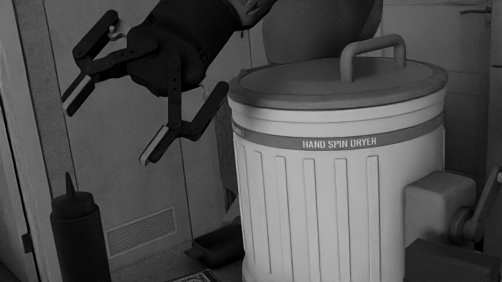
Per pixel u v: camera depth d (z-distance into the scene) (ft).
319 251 2.118
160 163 9.092
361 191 2.028
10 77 7.401
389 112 1.953
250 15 1.863
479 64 9.215
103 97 8.297
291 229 2.141
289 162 2.059
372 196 2.031
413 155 2.055
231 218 3.788
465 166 9.879
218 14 1.786
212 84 1.808
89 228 2.151
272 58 3.760
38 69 7.653
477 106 9.425
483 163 9.546
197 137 1.769
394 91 1.959
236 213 3.858
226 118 8.754
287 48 3.643
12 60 7.379
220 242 2.981
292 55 3.649
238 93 2.157
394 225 2.093
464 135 9.745
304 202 2.080
